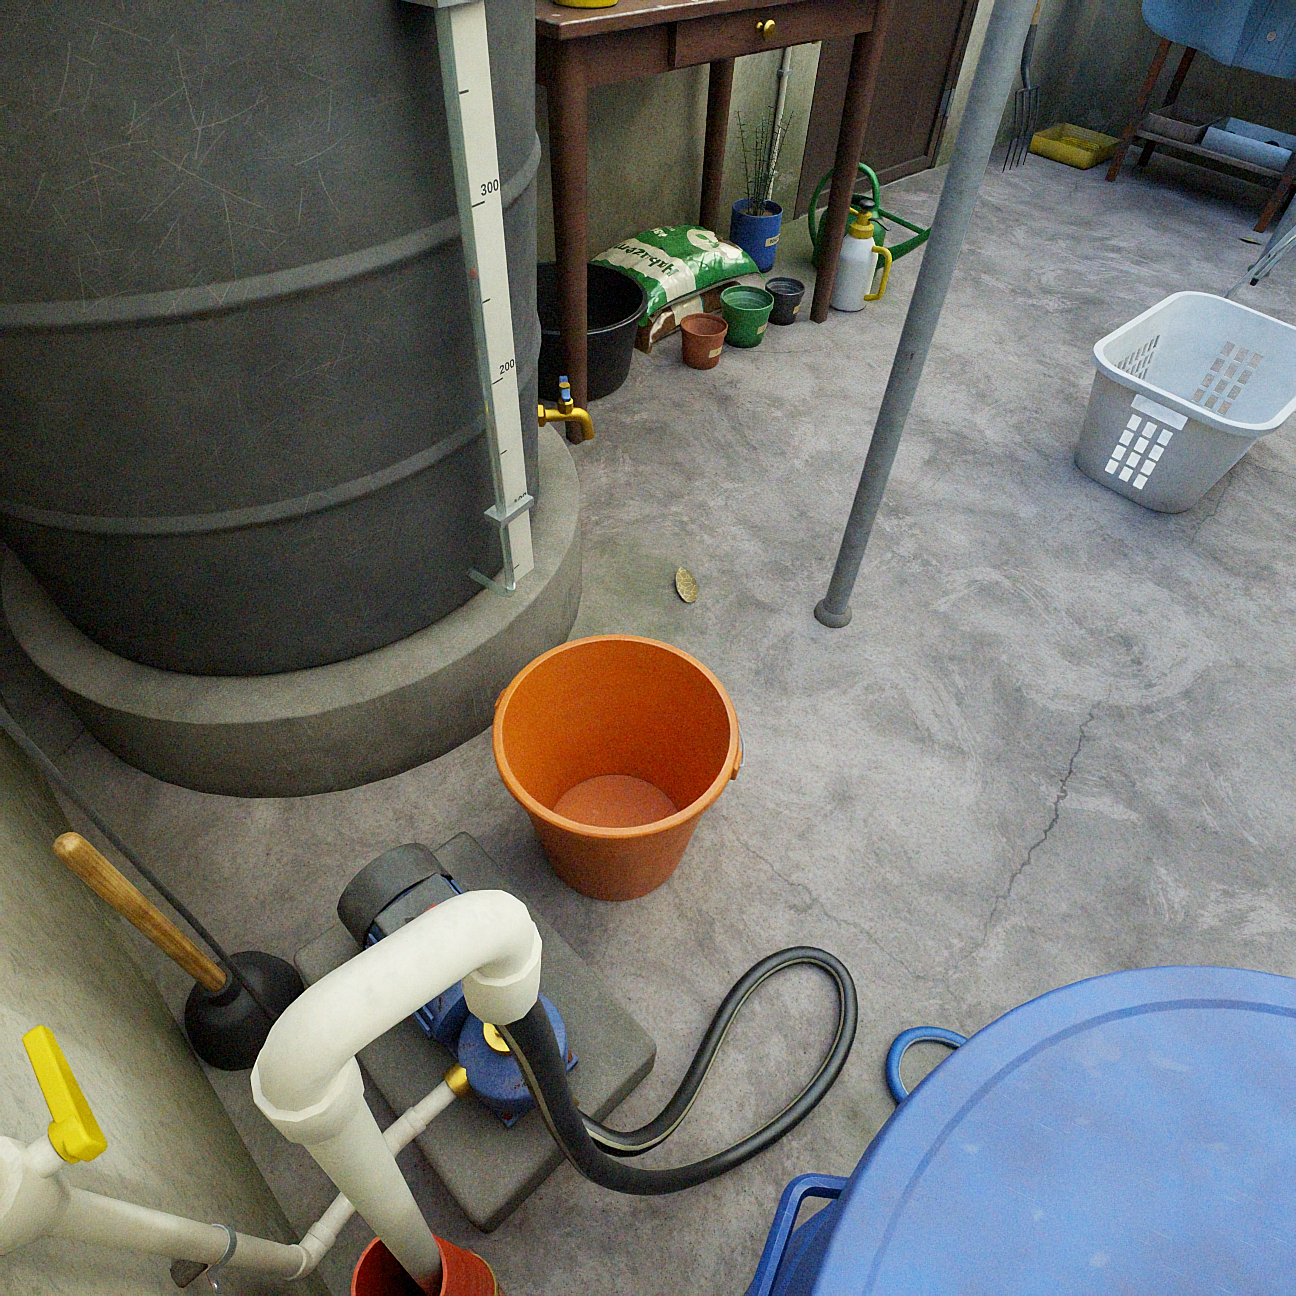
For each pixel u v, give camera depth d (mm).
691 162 2261
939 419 1953
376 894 868
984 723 1349
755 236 2350
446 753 1268
